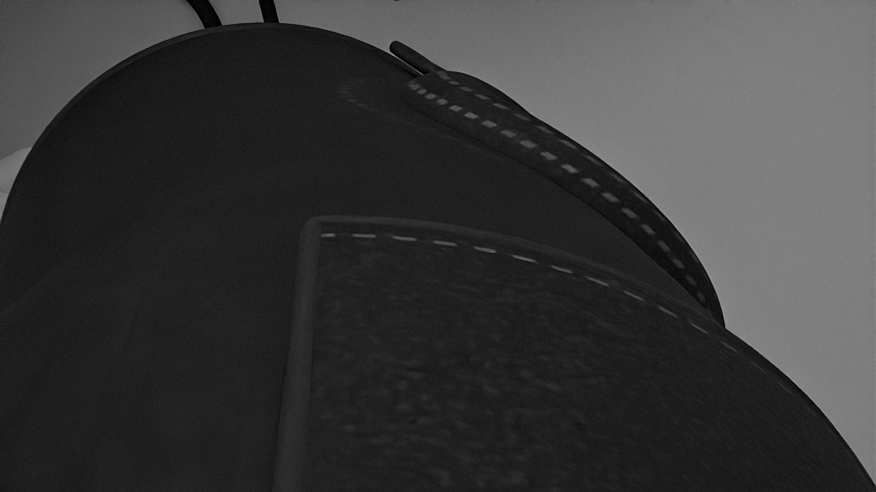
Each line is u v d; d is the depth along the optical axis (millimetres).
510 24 440
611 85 426
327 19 463
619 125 423
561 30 433
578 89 429
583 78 429
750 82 411
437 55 447
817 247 399
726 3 416
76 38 497
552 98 432
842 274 396
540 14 436
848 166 398
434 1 450
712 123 414
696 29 419
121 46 490
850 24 403
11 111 503
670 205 415
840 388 392
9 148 502
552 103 432
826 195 400
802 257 400
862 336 392
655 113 420
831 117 402
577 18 432
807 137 403
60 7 501
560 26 434
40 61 501
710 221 410
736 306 405
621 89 424
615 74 426
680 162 416
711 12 418
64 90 496
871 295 392
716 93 414
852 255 395
